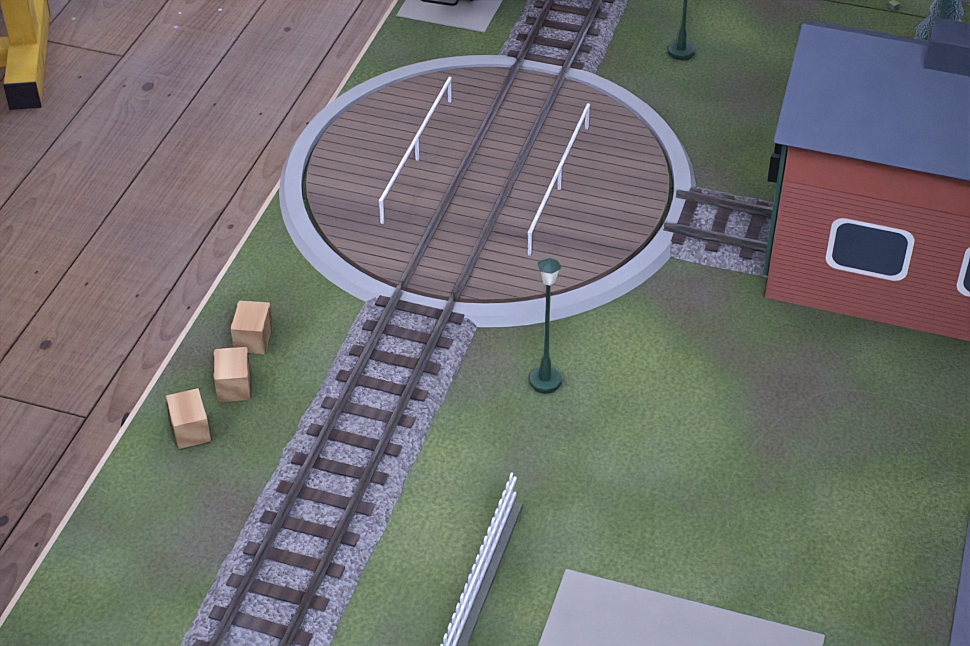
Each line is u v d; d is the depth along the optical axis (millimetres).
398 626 896
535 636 892
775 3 1305
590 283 1080
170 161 2399
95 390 2086
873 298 1047
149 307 2189
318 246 1099
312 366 1031
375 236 1106
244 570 916
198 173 2381
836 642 889
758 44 1267
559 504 955
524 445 986
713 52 1260
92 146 2423
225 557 928
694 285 1082
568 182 1144
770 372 1027
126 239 2282
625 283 1076
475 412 1004
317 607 897
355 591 912
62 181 2368
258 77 2539
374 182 1144
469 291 1069
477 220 1117
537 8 1292
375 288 1071
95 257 2257
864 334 1050
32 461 2004
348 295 1075
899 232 1006
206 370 1029
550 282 959
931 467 974
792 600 908
